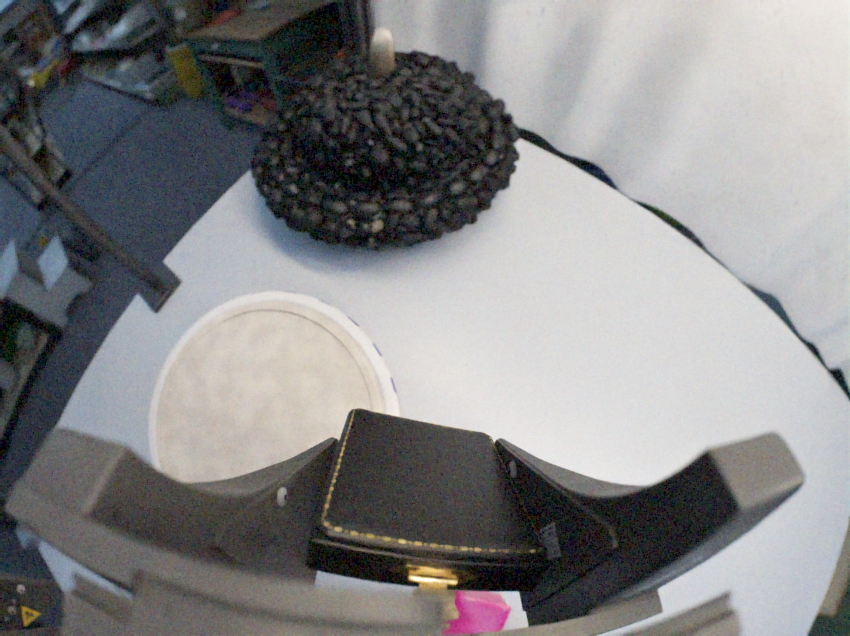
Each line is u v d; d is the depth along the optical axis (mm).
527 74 431
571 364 386
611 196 479
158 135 1881
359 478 94
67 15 1709
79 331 1336
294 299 348
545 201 470
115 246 317
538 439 357
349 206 356
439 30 447
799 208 271
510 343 396
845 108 132
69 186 1797
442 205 362
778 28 141
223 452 293
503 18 351
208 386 315
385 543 72
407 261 434
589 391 375
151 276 393
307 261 435
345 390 316
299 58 1640
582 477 84
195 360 325
